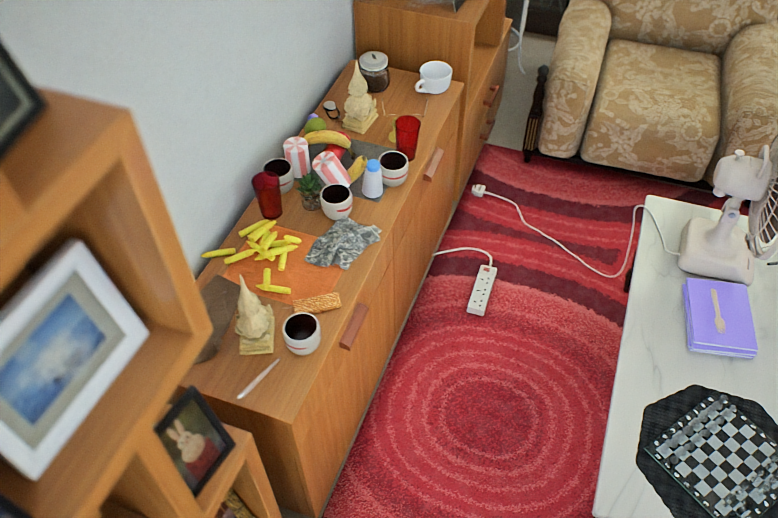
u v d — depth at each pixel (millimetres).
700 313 1978
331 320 1745
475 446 2249
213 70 1708
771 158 1906
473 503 2132
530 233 2836
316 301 1764
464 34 2336
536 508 2120
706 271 2085
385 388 2388
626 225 2857
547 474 2187
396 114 2194
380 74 2277
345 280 1826
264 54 1928
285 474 1854
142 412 967
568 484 2166
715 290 2028
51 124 752
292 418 1574
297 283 1821
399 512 2117
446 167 2500
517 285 2666
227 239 1925
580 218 2885
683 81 2921
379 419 2314
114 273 991
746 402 1836
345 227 1941
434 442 2259
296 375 1645
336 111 2278
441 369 2433
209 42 1660
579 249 2778
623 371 1904
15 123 728
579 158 3009
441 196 2555
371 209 1992
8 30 1109
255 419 1644
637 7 3008
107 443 938
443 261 2748
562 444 2250
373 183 1976
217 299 1777
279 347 1696
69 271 906
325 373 1738
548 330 2532
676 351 1942
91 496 895
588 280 2677
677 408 1828
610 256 2752
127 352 1011
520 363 2445
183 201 1733
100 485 909
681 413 1818
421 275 2591
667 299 2057
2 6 1087
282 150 2197
